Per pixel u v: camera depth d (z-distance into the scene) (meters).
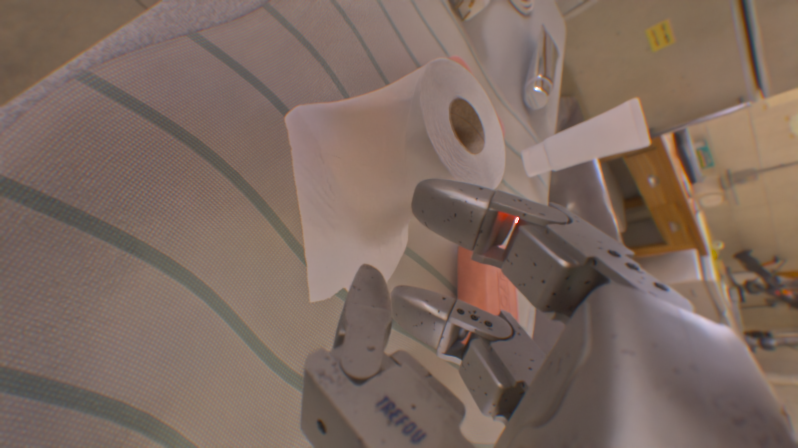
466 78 0.198
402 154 0.175
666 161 1.807
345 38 0.236
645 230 2.725
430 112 0.166
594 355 0.070
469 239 0.130
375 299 0.110
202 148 0.157
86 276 0.122
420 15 0.308
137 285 0.131
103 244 0.127
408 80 0.172
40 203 0.117
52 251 0.117
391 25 0.275
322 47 0.220
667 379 0.062
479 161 0.190
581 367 0.072
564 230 0.112
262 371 0.157
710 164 2.293
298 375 0.168
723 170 2.393
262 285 0.165
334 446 0.081
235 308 0.154
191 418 0.135
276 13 0.200
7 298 0.108
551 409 0.075
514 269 0.119
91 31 0.883
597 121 0.342
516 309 0.273
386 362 0.092
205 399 0.140
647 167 1.891
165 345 0.134
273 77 0.190
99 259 0.125
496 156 0.204
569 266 0.100
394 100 0.170
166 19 0.159
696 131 2.237
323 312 0.184
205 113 0.161
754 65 1.320
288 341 0.168
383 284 0.120
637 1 1.224
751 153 2.241
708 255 2.246
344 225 0.204
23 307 0.110
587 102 1.571
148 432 0.126
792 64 1.231
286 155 0.187
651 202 2.072
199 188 0.153
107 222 0.129
